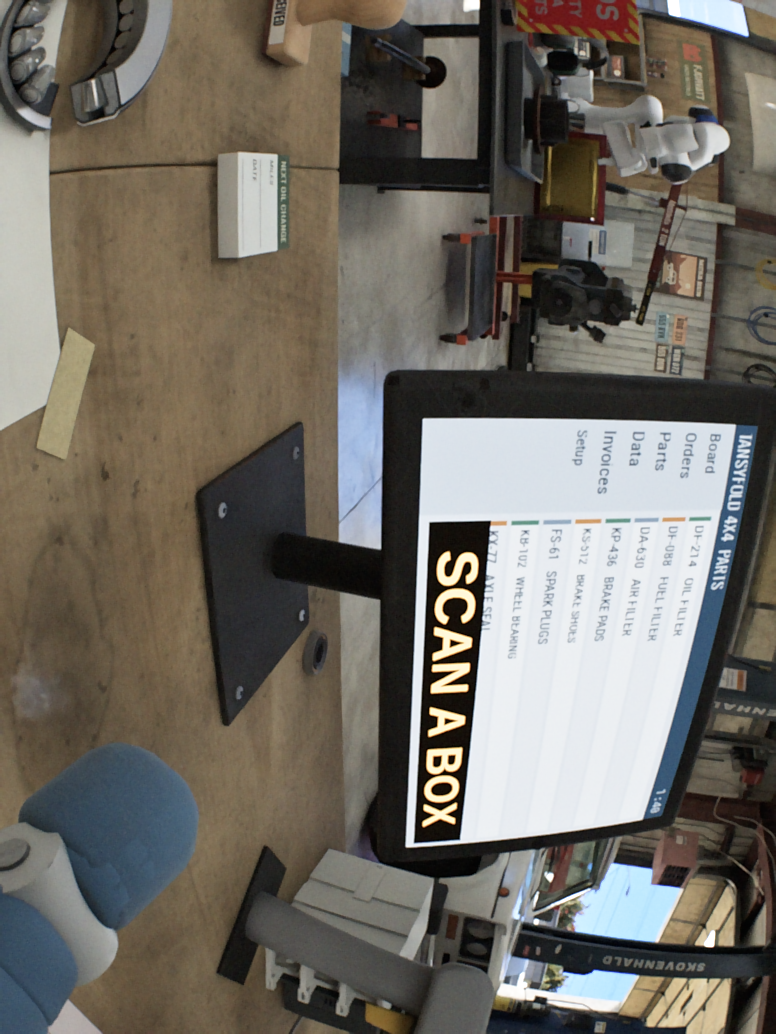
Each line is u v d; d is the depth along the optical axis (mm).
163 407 314
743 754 8384
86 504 272
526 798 385
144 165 267
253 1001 498
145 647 325
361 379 3237
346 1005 497
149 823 82
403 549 317
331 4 311
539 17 1388
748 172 6233
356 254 2949
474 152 4698
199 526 359
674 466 312
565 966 5691
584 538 322
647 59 5807
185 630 359
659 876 8571
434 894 3762
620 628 344
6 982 52
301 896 567
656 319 7096
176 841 85
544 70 1912
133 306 280
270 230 356
